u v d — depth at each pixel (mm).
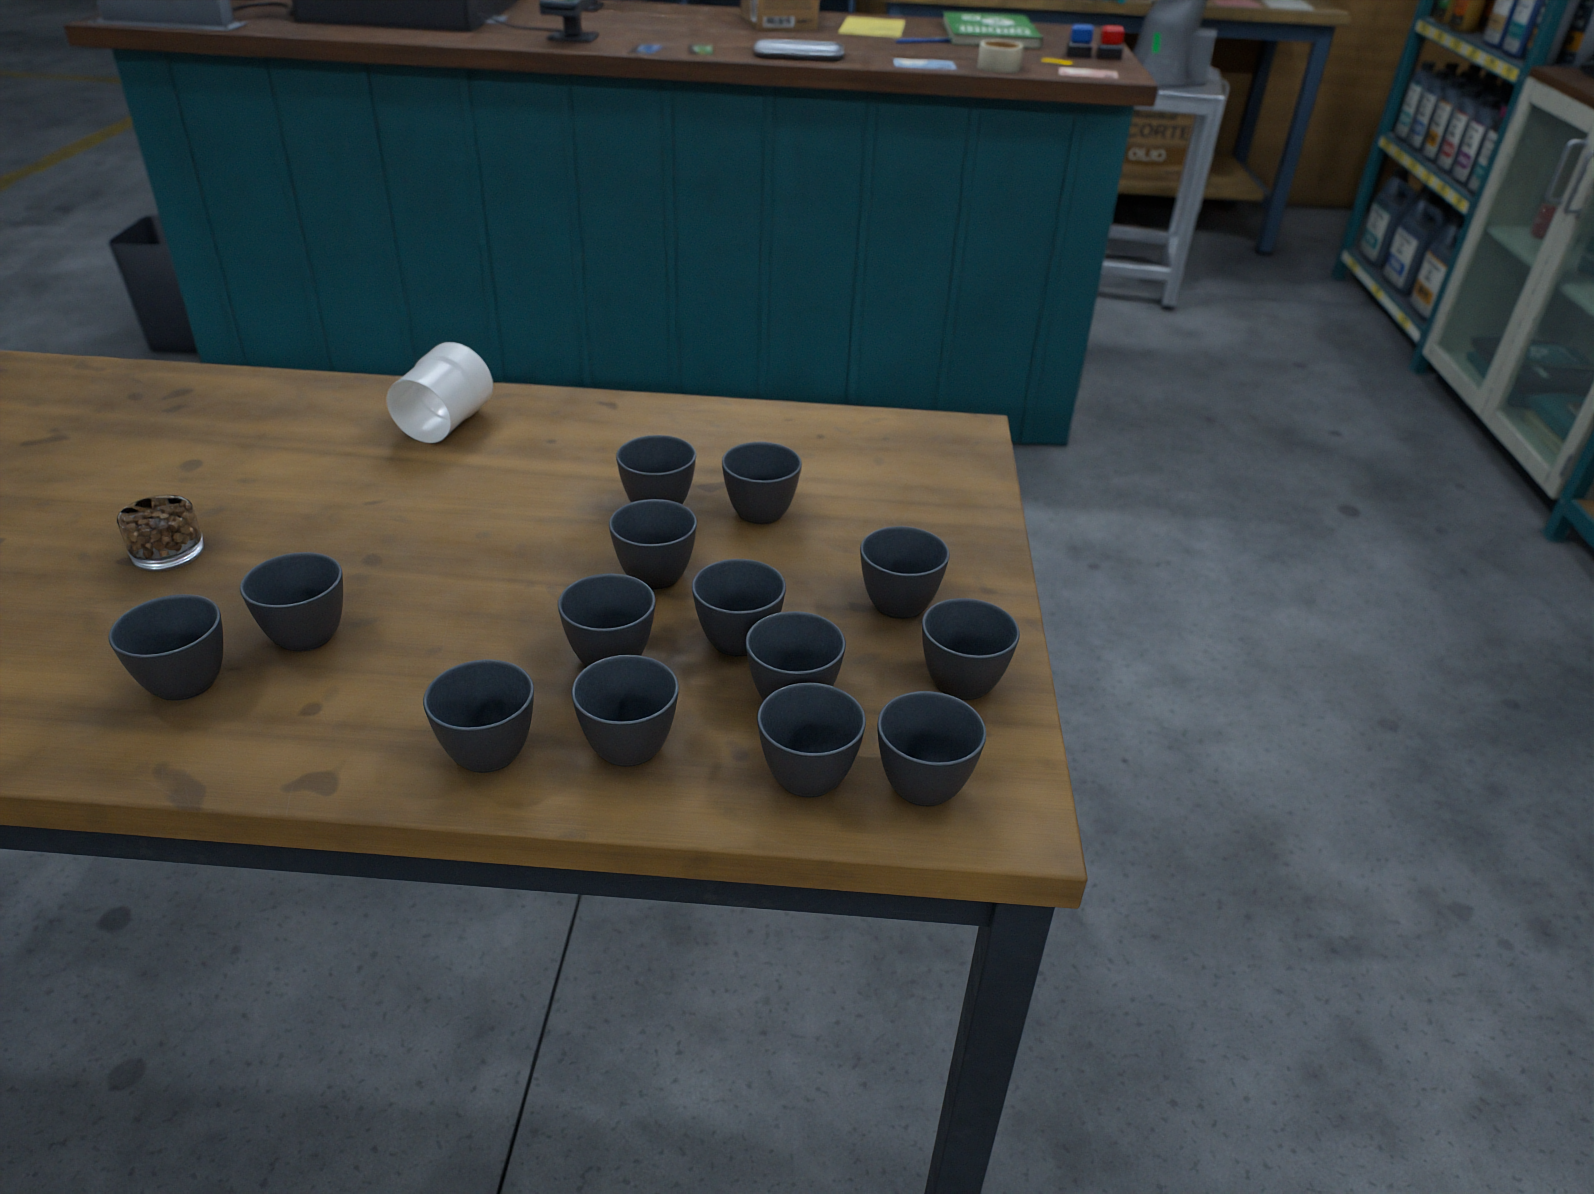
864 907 997
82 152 4917
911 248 2840
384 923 1793
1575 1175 1540
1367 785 2122
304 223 2905
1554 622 2559
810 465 1437
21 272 3833
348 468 1389
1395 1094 1625
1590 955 1832
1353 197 4940
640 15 2887
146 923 1777
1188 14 3566
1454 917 1883
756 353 3029
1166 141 4414
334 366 3133
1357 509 2921
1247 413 3336
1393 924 1866
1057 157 2692
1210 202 4954
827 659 1077
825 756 926
